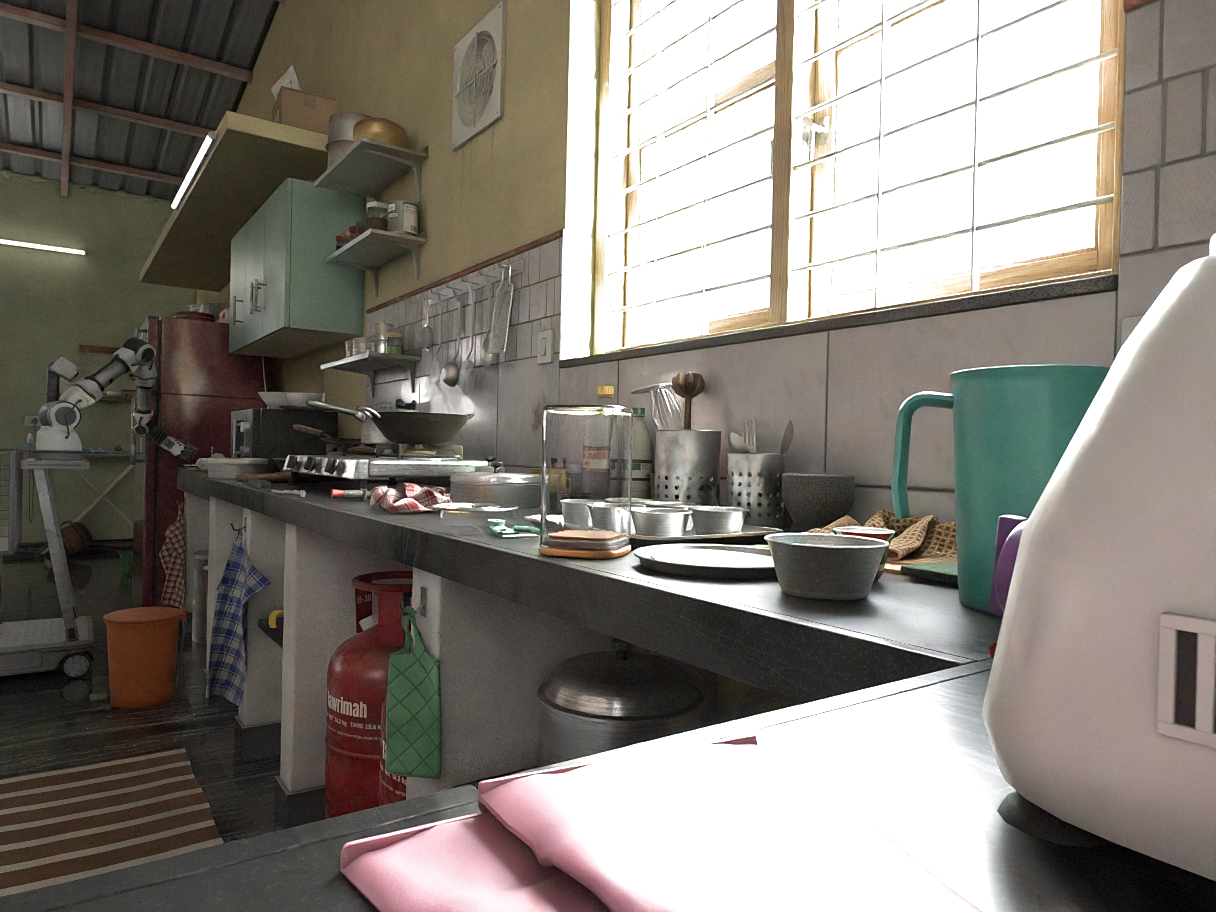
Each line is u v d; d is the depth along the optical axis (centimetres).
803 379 137.5
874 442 125.4
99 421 684.8
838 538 76.5
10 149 603.4
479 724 125.3
